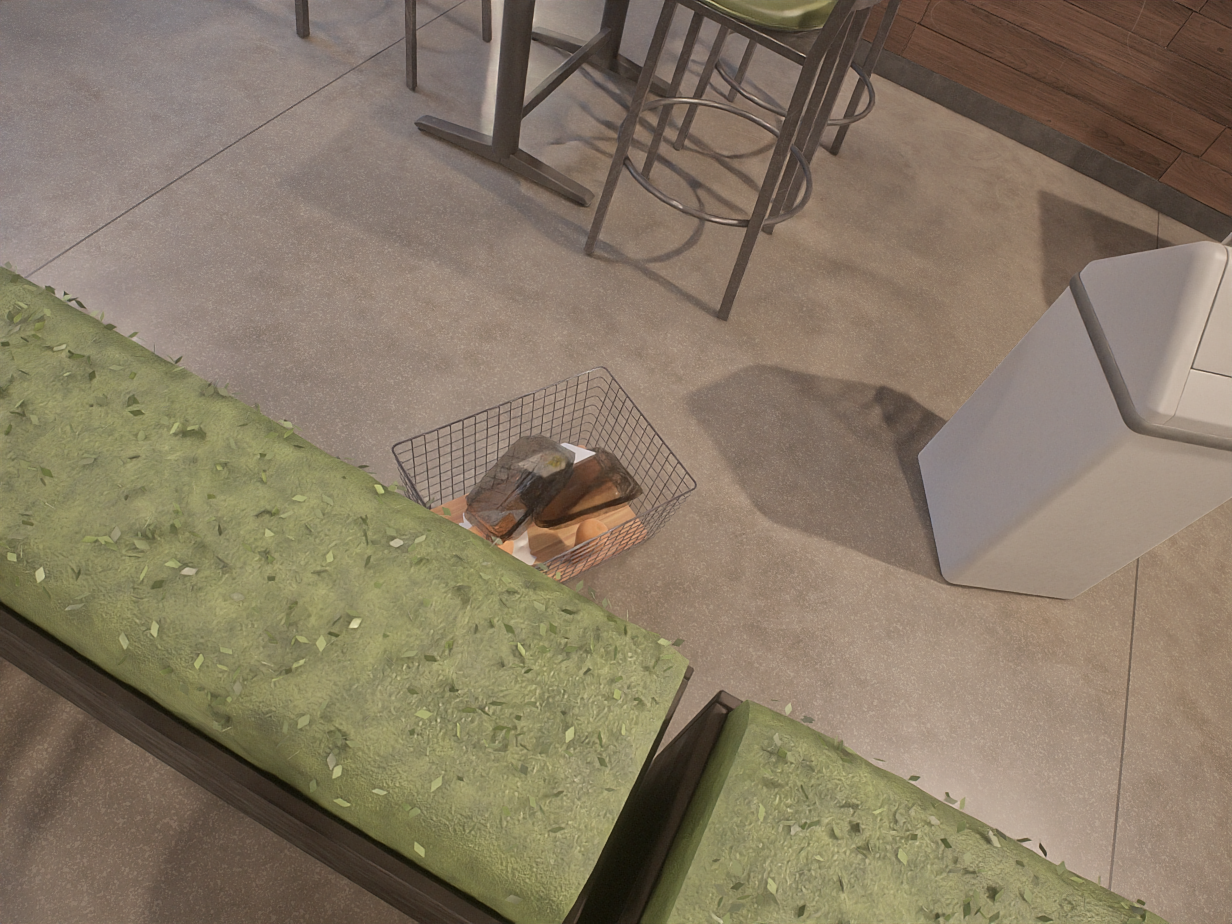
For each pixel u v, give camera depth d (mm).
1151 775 1620
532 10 1892
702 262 2221
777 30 1578
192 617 762
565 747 773
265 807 902
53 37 2189
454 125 2256
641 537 1592
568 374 1890
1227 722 1734
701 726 987
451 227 2087
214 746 838
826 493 1854
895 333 2228
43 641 858
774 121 2722
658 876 872
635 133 2504
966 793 1515
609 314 2030
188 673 755
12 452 815
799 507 1815
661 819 910
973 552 1674
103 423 855
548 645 829
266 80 2272
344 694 754
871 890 750
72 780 1215
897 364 2157
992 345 2293
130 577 775
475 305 1950
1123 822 1549
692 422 1888
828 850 762
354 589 812
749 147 2597
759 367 2038
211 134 2096
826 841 768
